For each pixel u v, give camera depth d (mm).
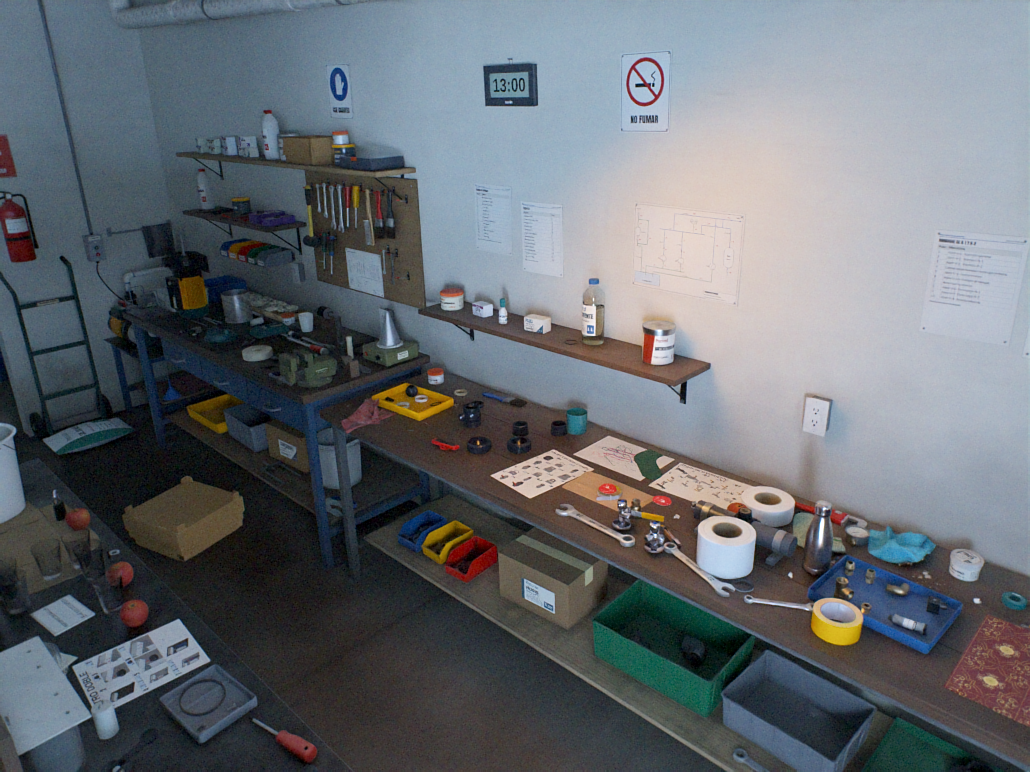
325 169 3494
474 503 3775
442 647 3085
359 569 3500
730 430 2609
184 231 5307
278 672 2975
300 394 3263
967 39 1834
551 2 2643
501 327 3017
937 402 2110
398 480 3950
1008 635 1838
